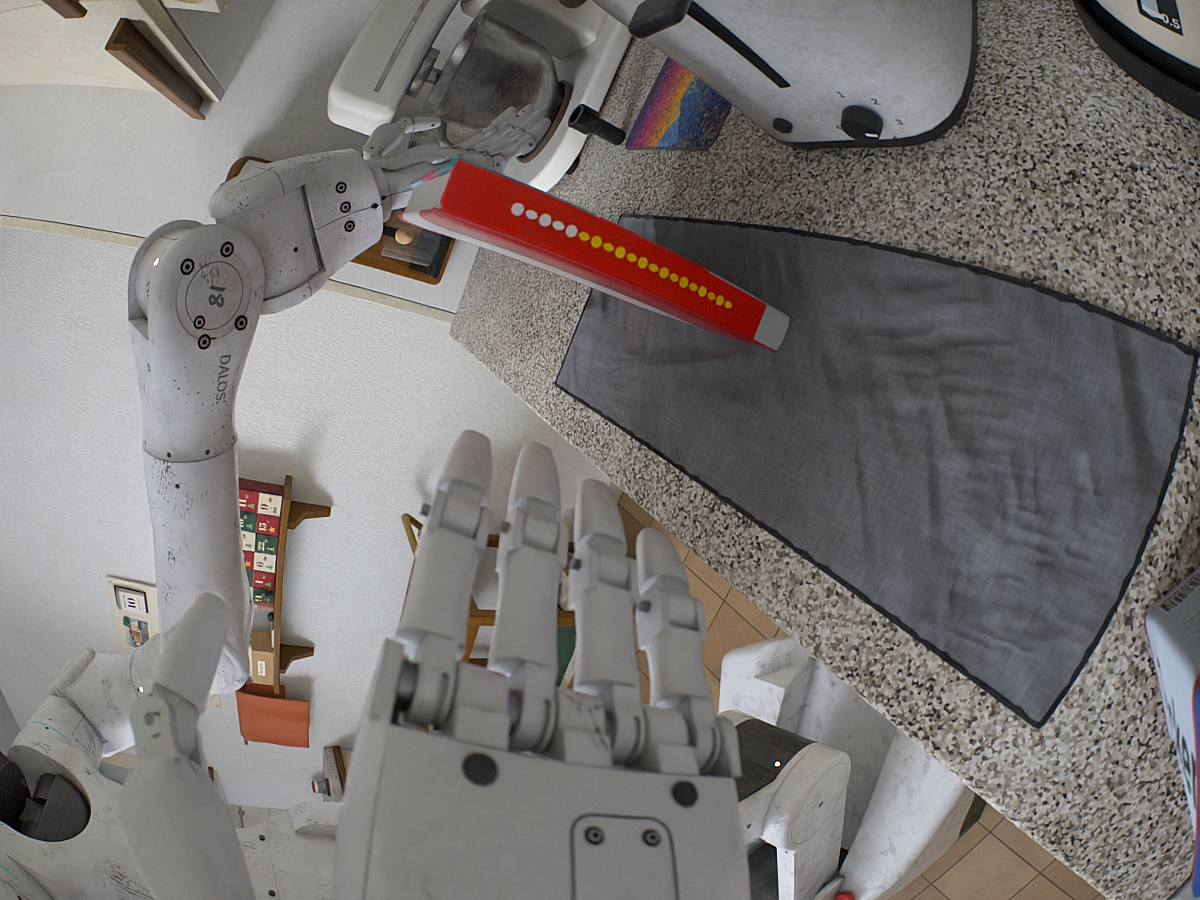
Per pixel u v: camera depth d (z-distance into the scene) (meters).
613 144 0.502
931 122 0.197
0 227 0.518
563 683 1.558
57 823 0.117
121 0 0.138
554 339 0.530
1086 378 0.146
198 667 0.078
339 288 0.734
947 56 0.166
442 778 0.065
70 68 0.242
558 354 0.517
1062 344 0.157
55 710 0.231
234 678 0.330
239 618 0.331
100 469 0.948
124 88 0.387
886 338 0.237
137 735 0.058
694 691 0.109
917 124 0.202
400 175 0.329
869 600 0.222
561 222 0.207
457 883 0.052
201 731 1.354
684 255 0.382
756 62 0.208
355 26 0.555
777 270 0.305
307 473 1.304
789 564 0.267
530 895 0.055
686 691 0.108
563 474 1.731
